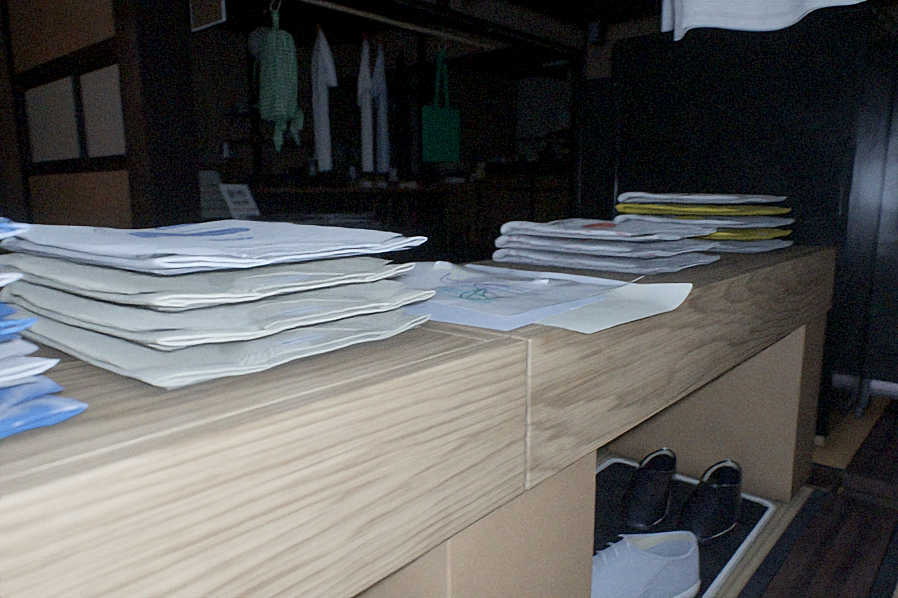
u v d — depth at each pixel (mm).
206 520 313
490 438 482
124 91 2991
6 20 4274
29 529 255
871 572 1043
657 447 1440
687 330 754
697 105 1632
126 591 287
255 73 7677
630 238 897
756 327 958
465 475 464
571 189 6062
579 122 2203
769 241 1332
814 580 1021
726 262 1040
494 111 11125
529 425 522
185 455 301
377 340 507
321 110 3481
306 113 8276
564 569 604
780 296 1037
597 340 591
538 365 521
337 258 572
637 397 671
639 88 1726
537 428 530
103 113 3629
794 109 1489
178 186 3041
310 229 595
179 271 392
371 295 527
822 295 1260
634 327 647
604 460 1485
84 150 3830
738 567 1064
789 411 1246
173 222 3041
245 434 324
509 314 597
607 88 2138
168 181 3003
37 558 259
